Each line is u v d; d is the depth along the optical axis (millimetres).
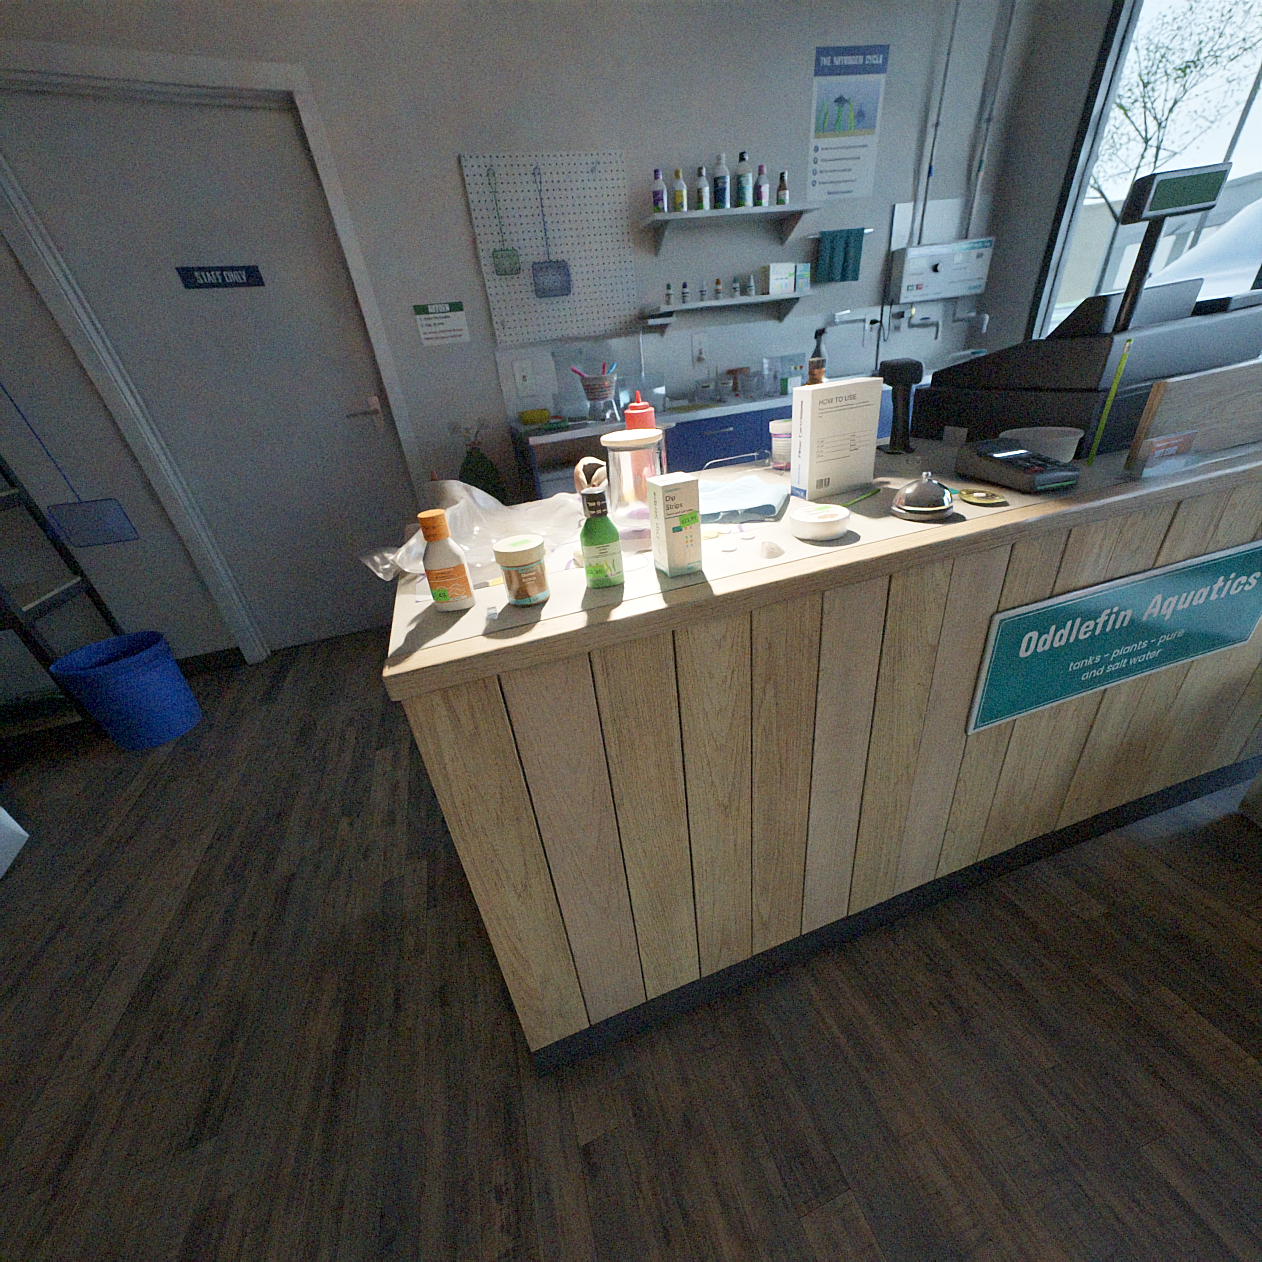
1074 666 981
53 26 1737
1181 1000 1036
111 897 1489
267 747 2009
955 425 1210
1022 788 1120
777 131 2418
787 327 2781
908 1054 987
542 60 2081
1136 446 892
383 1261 845
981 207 2847
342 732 2043
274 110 1975
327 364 2304
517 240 2258
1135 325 982
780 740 829
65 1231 932
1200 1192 837
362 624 2803
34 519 2164
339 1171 935
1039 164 2681
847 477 958
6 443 2059
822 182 2559
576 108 2165
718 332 2681
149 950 1336
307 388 2317
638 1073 999
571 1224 849
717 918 970
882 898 1126
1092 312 960
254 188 2033
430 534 639
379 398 2414
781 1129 915
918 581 780
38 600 2033
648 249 2441
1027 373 1063
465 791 681
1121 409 975
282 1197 920
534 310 2381
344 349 2302
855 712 857
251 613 2608
